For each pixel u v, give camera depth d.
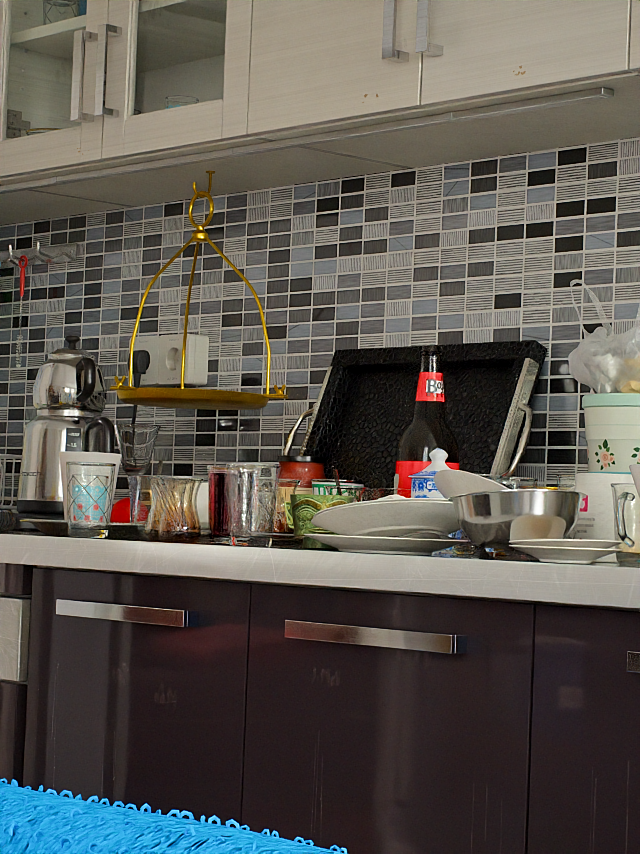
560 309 3.023
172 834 0.351
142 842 0.352
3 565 2.932
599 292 2.971
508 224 3.108
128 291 3.786
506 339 3.097
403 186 3.277
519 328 3.079
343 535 2.493
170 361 3.630
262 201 3.526
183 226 3.679
